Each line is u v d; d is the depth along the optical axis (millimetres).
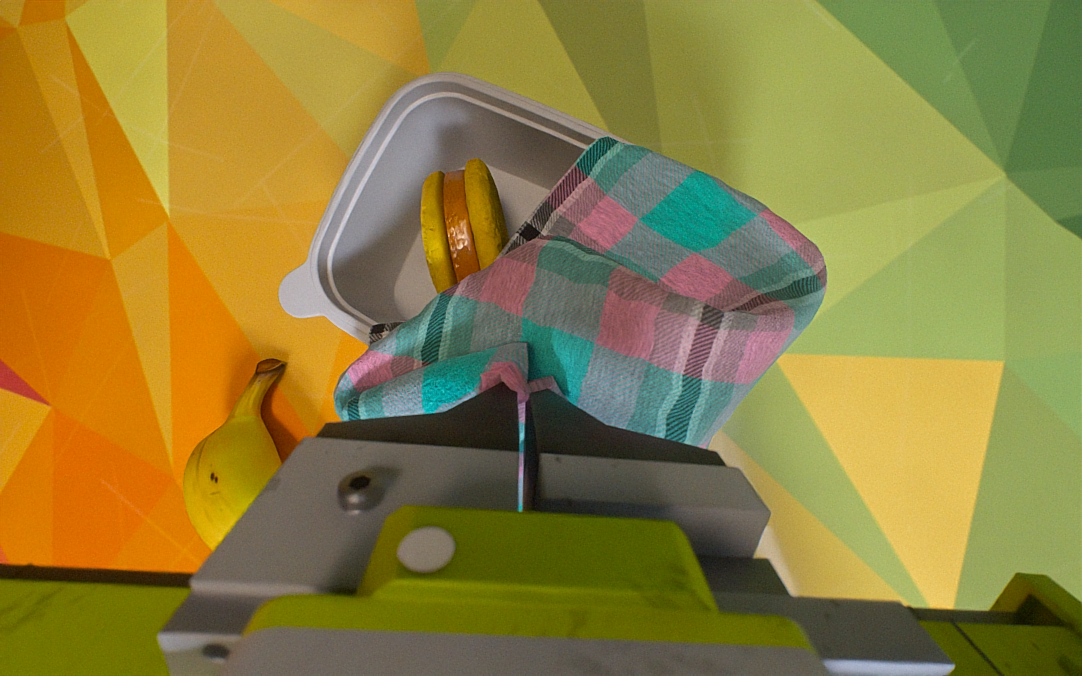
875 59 240
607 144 164
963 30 238
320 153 260
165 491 252
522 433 144
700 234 162
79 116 273
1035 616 75
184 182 265
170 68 271
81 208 269
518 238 173
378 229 215
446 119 208
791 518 227
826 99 240
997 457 221
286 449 249
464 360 143
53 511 256
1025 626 67
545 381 129
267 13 269
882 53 240
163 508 252
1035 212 228
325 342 251
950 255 230
